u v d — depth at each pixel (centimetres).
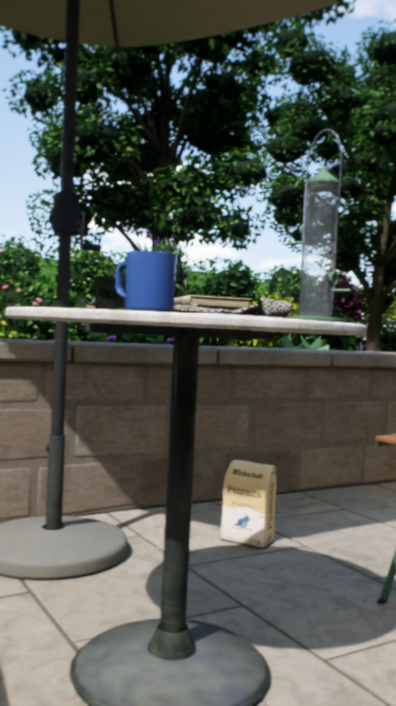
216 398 268.2
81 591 172.9
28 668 133.9
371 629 159.1
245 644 142.7
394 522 252.7
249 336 116.0
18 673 131.9
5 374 223.8
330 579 190.1
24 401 227.9
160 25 272.3
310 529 237.5
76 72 193.5
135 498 252.3
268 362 277.0
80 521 211.4
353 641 152.4
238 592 177.2
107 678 125.8
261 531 212.9
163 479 257.8
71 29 191.8
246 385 275.3
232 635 146.5
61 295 195.2
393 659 144.8
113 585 177.8
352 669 139.5
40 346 226.6
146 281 104.7
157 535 222.0
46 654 139.8
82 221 198.0
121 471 248.1
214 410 268.0
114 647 136.8
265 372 279.9
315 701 126.7
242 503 216.1
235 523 217.5
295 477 292.2
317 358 290.6
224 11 256.4
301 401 291.3
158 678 125.1
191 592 175.5
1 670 132.7
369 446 314.4
